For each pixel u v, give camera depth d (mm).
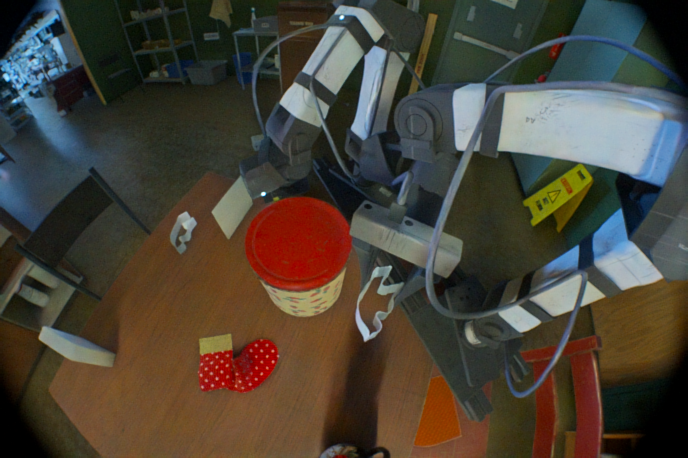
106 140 2015
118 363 321
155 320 390
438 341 375
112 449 218
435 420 525
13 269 594
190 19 2410
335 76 297
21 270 618
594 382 280
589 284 155
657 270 86
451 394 570
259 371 360
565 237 1589
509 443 734
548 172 1559
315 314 437
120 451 221
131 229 1339
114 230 1317
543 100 120
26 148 2002
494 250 1457
